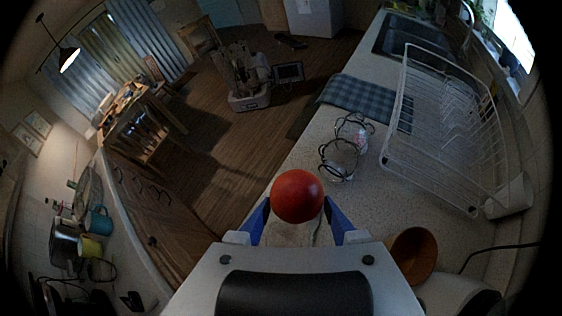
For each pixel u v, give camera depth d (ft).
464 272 0.459
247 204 4.332
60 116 4.124
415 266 0.627
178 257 1.795
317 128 1.297
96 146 6.635
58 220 1.044
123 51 5.946
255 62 5.395
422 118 1.081
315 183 0.502
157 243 1.728
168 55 8.071
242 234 0.325
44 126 2.470
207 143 5.718
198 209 4.611
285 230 1.010
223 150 5.375
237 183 4.692
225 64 4.407
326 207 0.512
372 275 0.173
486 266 0.349
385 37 1.762
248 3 9.434
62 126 4.009
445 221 0.703
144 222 1.929
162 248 1.713
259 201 1.143
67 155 3.406
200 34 9.213
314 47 7.125
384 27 1.917
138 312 0.861
